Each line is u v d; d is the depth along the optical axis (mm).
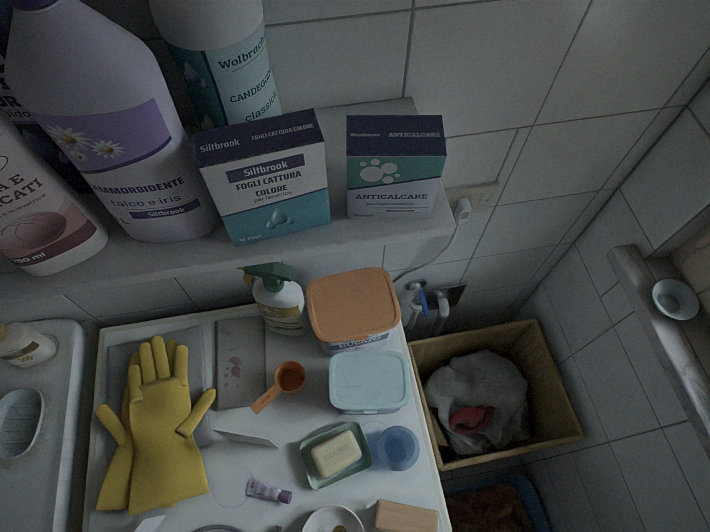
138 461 769
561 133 700
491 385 1241
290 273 698
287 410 834
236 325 906
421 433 814
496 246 997
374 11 474
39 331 907
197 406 816
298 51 498
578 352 1101
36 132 422
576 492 1219
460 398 1245
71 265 462
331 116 564
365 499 765
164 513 756
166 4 346
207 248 475
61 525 759
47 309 893
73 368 871
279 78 524
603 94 641
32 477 782
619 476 1014
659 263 828
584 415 1119
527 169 766
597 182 841
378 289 823
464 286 1130
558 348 1194
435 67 549
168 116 354
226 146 376
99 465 791
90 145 349
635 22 543
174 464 763
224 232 484
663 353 759
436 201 503
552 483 1354
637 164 822
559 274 1132
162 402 812
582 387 1108
